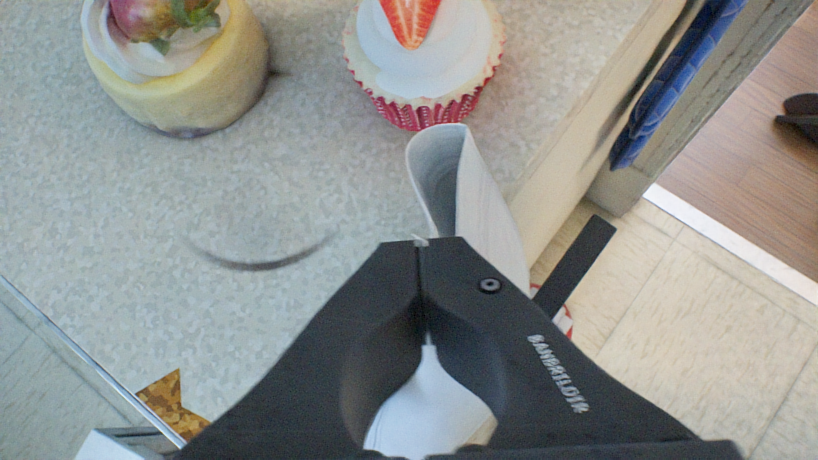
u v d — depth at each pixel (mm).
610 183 1113
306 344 118
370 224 273
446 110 262
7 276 278
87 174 291
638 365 1122
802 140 1229
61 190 289
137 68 251
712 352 1119
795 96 1227
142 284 272
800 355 1107
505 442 94
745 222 1187
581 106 311
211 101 272
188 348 262
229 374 258
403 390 307
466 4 240
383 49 238
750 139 1237
